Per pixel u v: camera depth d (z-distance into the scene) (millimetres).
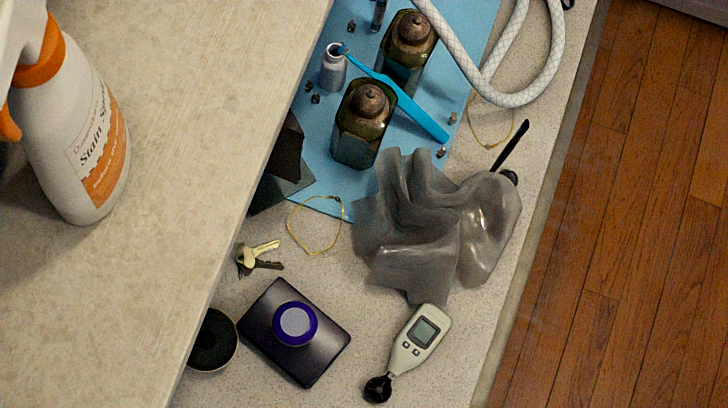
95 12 601
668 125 2103
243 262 1013
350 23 1099
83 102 460
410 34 977
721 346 1979
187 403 998
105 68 592
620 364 1952
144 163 578
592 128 2084
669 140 2093
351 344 1029
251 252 1041
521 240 1076
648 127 2097
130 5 604
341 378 1019
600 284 1993
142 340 550
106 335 549
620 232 2027
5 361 540
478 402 1905
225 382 1007
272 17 610
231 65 599
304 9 613
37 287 553
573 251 2007
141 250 564
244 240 1049
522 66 1132
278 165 967
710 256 2030
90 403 538
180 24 604
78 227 564
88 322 550
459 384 1027
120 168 548
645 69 2134
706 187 2072
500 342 1941
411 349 1014
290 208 1063
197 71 596
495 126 1108
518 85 1125
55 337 546
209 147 584
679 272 2015
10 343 543
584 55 2126
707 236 2042
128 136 570
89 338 548
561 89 1128
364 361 1026
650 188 2059
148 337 551
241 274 1014
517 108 1117
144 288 558
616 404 1929
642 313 1984
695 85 2136
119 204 570
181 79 594
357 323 1036
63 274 556
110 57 594
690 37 2168
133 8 604
